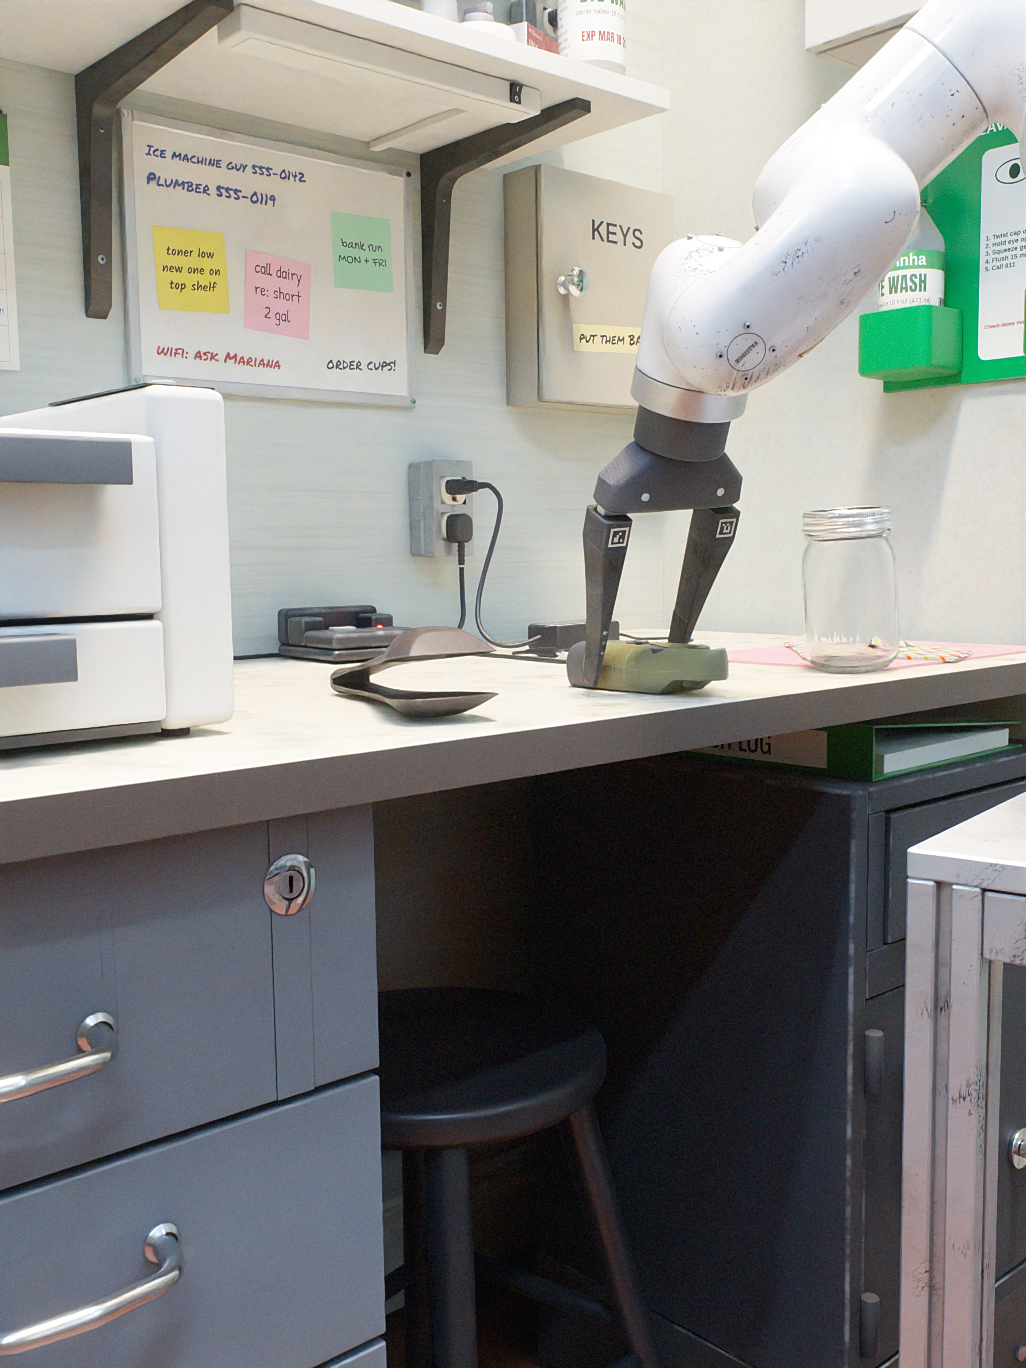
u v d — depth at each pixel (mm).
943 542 1462
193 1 1043
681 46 1674
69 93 1203
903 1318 745
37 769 676
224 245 1306
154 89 1245
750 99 1603
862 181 771
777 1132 1157
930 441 1464
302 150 1354
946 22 784
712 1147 1214
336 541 1424
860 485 1534
